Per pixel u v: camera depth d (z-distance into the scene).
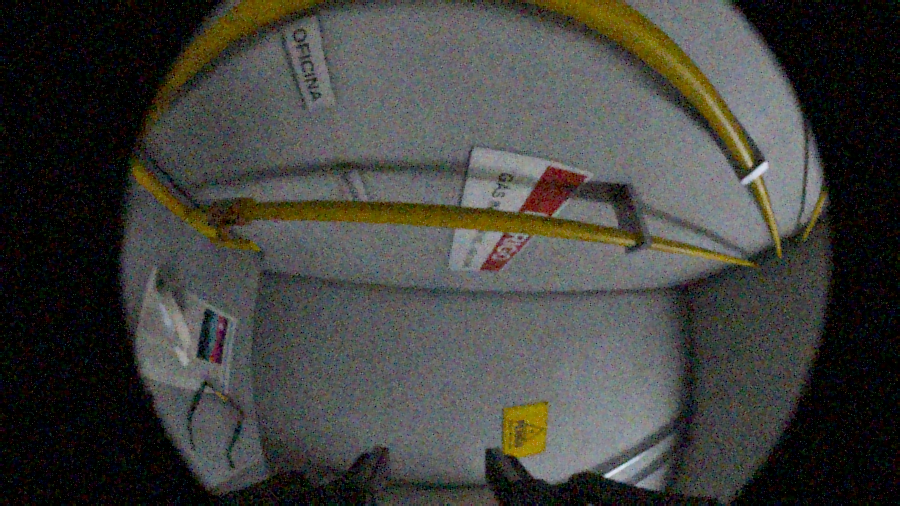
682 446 0.453
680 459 0.442
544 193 0.200
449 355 0.567
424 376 0.532
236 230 0.242
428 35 0.071
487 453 0.078
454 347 0.577
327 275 0.521
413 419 0.478
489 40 0.075
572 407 0.556
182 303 0.106
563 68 0.086
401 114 0.119
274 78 0.065
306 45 0.053
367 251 0.349
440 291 0.628
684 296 0.827
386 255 0.367
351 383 0.480
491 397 0.540
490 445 0.479
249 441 0.157
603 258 0.383
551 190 0.195
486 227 0.141
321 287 0.557
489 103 0.115
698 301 0.737
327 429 0.401
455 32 0.070
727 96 0.050
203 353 0.133
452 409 0.509
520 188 0.194
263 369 0.407
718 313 0.590
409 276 0.499
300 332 0.493
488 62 0.088
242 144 0.099
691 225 0.236
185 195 0.108
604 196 0.200
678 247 0.176
